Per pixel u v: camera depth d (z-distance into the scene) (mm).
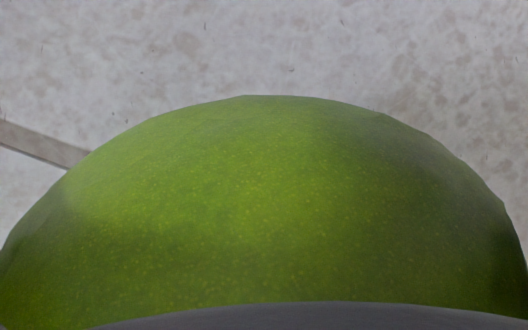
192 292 160
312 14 207
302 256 162
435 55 213
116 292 163
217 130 175
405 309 57
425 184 173
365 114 184
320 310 57
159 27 203
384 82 213
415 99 215
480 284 170
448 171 178
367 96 213
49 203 178
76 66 202
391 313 56
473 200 177
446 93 216
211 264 162
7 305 171
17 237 178
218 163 169
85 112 205
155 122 182
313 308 57
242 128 175
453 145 219
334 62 210
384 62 212
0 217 207
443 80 215
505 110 219
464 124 218
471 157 220
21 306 169
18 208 208
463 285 168
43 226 174
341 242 164
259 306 57
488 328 56
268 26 206
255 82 209
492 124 219
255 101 182
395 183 171
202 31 204
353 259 163
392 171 171
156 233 164
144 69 205
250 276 161
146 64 204
